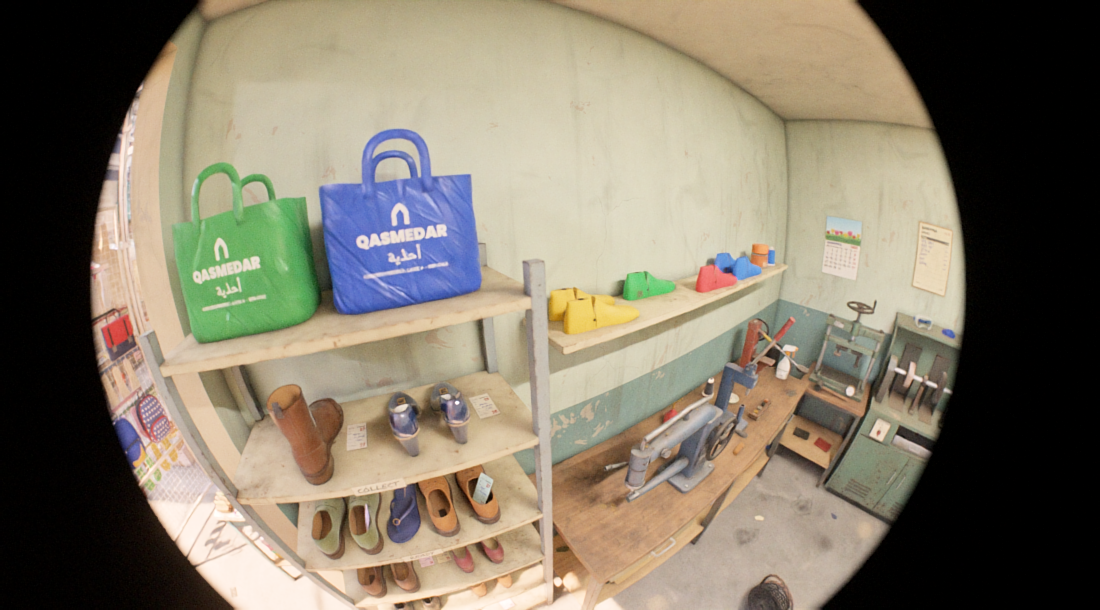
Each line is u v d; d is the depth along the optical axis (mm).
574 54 795
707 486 897
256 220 358
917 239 800
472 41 660
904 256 923
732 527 1245
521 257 880
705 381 1594
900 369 841
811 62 684
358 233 444
